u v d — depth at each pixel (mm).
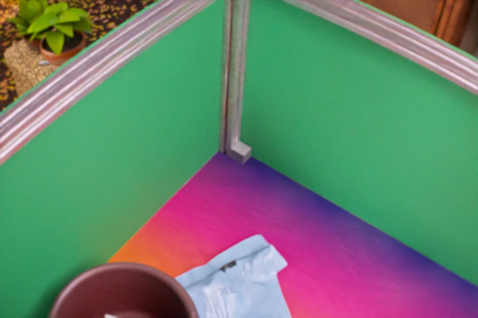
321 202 1298
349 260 1192
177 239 1211
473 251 1087
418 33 840
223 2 1035
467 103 872
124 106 927
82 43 2017
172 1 861
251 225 1246
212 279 1105
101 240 1088
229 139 1329
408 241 1211
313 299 1124
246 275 1134
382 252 1209
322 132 1166
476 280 1136
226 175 1341
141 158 1071
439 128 951
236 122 1309
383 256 1201
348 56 985
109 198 1037
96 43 776
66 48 2016
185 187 1310
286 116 1206
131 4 3118
